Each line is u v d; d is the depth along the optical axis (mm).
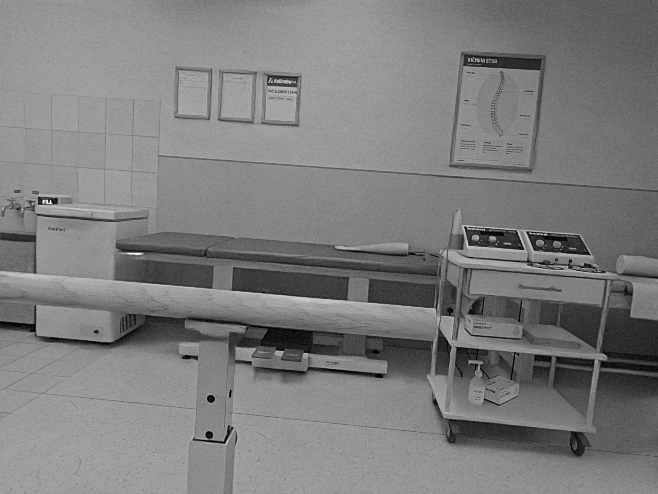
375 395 2417
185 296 586
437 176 3113
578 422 1969
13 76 3232
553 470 1837
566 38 2968
